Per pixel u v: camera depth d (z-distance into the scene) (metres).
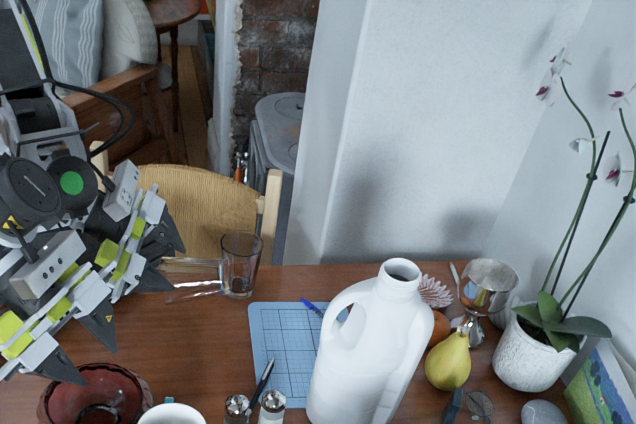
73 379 0.702
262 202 1.234
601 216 0.911
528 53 0.947
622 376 0.833
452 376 0.921
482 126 1.030
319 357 0.803
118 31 2.149
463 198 1.137
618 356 0.861
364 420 0.842
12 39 0.774
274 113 1.948
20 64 0.770
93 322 0.709
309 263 1.261
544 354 0.888
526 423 0.905
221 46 2.308
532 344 0.889
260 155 1.861
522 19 0.907
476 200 1.144
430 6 0.875
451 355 0.910
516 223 1.121
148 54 2.181
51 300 0.659
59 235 0.643
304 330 1.024
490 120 1.024
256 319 1.033
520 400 0.962
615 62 0.865
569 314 0.933
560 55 0.832
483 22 0.902
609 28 0.872
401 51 0.917
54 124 0.763
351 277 1.130
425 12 0.880
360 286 0.718
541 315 0.898
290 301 1.074
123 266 0.821
